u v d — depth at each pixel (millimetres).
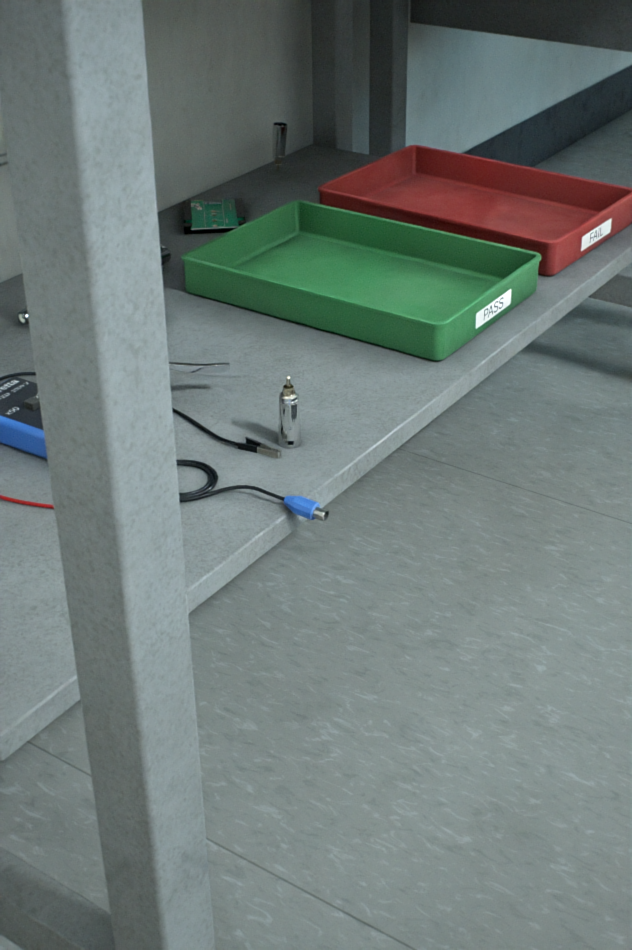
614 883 985
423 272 1361
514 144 2359
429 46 2023
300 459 1042
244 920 961
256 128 1720
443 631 1253
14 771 1098
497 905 969
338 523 1418
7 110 475
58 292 502
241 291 1284
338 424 1090
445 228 1402
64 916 767
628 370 1722
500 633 1249
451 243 1355
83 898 779
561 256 1352
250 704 1168
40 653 836
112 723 613
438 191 1579
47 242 494
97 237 483
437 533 1398
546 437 1572
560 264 1356
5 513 980
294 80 1758
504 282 1243
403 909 968
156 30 1509
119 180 484
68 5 439
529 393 1670
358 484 1486
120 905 686
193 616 1280
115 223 489
